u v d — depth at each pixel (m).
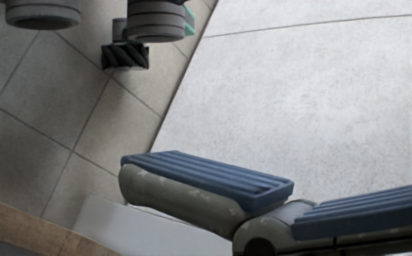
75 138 0.771
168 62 0.979
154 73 0.942
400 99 0.578
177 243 0.596
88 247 0.679
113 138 0.852
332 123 0.631
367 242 0.059
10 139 0.656
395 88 0.592
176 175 0.084
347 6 0.747
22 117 0.673
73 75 0.757
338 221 0.062
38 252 0.632
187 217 0.083
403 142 0.540
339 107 0.639
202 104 0.847
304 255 0.070
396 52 0.625
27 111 0.681
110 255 0.636
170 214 0.087
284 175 0.634
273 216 0.073
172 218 0.726
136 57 0.757
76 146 0.774
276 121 0.703
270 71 0.778
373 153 0.561
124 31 0.756
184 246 0.585
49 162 0.725
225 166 0.097
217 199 0.077
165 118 0.979
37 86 0.694
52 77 0.719
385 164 0.541
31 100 0.686
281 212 0.076
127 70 0.791
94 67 0.798
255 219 0.072
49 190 0.727
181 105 0.888
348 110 0.625
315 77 0.702
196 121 0.829
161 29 0.502
